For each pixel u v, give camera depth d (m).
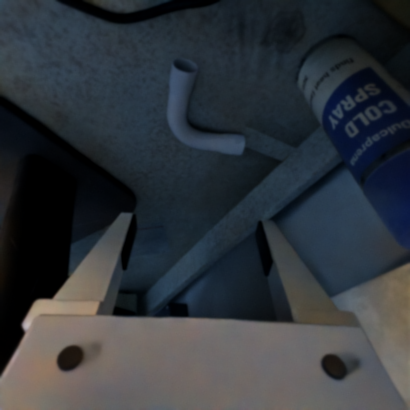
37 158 0.309
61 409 0.071
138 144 0.331
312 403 0.076
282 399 0.076
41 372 0.077
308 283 0.132
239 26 0.248
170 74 0.258
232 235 0.439
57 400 0.073
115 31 0.239
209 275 0.536
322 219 0.356
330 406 0.076
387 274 0.252
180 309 0.562
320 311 0.117
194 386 0.076
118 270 0.140
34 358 0.080
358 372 0.083
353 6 0.250
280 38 0.260
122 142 0.327
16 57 0.247
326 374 0.081
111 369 0.078
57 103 0.282
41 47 0.243
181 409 0.072
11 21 0.229
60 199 0.305
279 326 0.091
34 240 0.253
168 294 0.577
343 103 0.224
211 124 0.322
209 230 0.498
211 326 0.090
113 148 0.332
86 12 0.222
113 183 0.360
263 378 0.079
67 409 0.071
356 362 0.085
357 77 0.225
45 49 0.244
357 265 0.307
